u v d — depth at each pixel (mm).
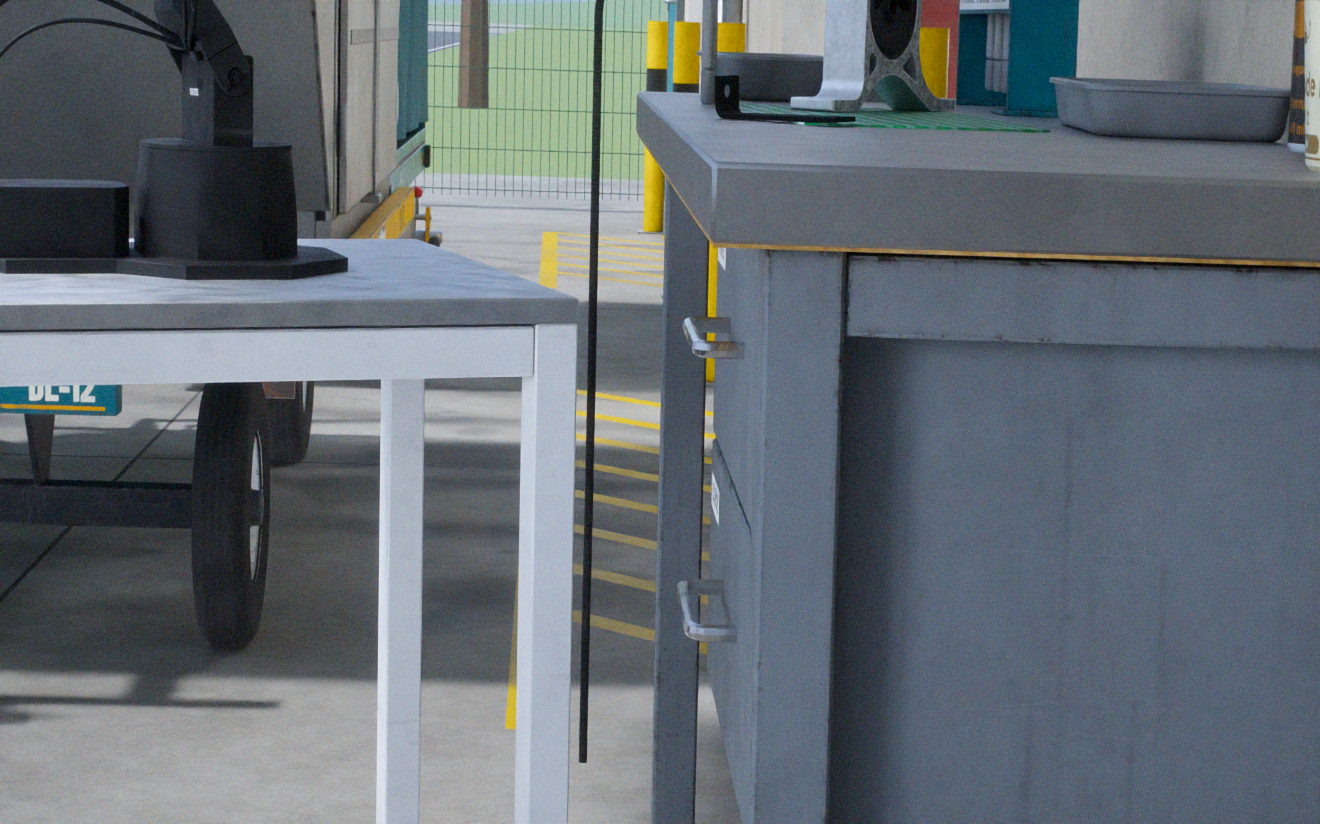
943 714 1542
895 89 2380
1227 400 1528
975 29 2754
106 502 4414
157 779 3686
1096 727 1547
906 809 1548
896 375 1518
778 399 1466
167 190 1933
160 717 4007
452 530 5542
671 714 2815
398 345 1815
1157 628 1542
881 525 1528
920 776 1546
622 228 13774
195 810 3550
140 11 4181
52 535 5341
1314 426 1532
